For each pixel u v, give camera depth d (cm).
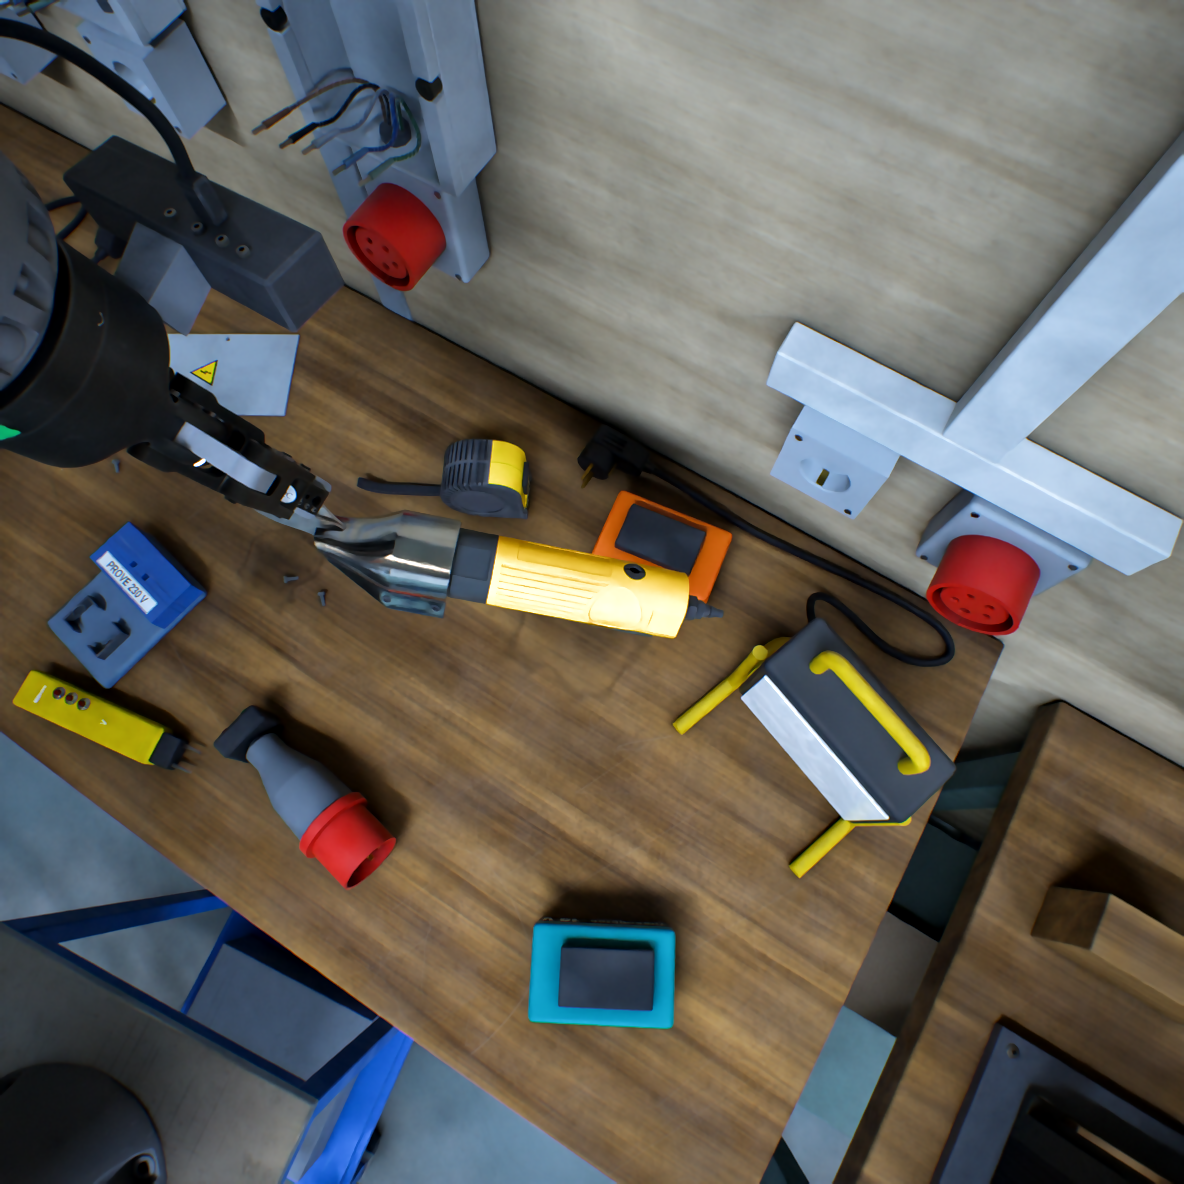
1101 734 74.8
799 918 65.1
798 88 37.2
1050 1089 63.9
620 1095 61.0
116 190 28.9
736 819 67.7
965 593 53.5
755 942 64.5
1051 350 38.1
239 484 29.4
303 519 40.9
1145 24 27.5
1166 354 38.4
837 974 63.7
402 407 80.5
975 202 37.2
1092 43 28.9
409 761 69.2
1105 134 31.4
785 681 53.4
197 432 29.5
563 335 70.1
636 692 71.2
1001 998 67.5
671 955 59.5
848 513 58.4
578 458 75.9
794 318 51.6
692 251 51.4
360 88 49.0
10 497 77.3
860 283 45.8
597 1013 58.2
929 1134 64.2
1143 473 45.9
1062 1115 62.0
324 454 78.8
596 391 75.8
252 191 78.9
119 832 152.5
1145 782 73.3
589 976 58.0
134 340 26.3
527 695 71.1
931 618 72.6
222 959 116.4
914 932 125.9
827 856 66.7
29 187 22.6
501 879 66.1
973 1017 67.1
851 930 64.8
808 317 50.7
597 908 65.4
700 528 70.6
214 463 29.5
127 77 62.8
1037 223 36.4
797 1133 136.3
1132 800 72.8
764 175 42.9
